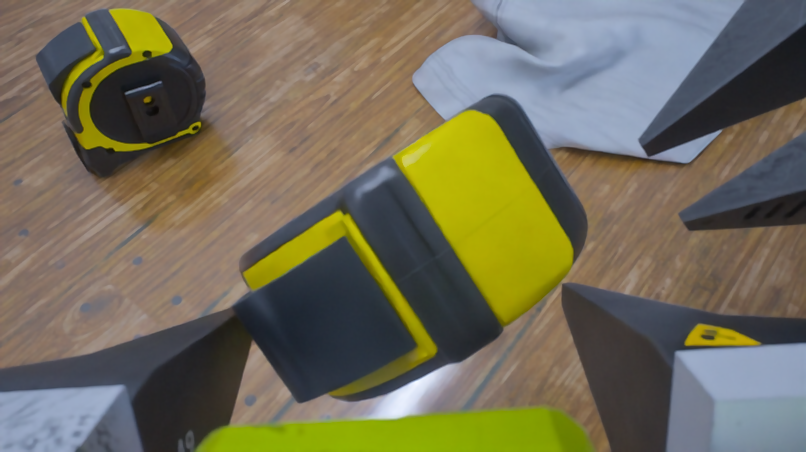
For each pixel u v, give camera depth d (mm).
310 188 354
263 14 436
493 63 379
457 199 109
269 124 380
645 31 381
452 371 295
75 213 344
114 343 302
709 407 71
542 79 386
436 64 388
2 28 427
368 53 414
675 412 81
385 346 110
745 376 73
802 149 115
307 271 109
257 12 437
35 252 330
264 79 401
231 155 366
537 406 286
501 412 51
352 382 120
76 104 309
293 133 376
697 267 326
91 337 304
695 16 432
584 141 357
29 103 389
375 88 397
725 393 71
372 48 417
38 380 88
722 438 71
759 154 368
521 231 114
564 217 122
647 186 355
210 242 334
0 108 387
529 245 114
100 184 355
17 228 338
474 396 289
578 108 368
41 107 387
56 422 74
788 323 91
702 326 92
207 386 110
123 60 306
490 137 115
